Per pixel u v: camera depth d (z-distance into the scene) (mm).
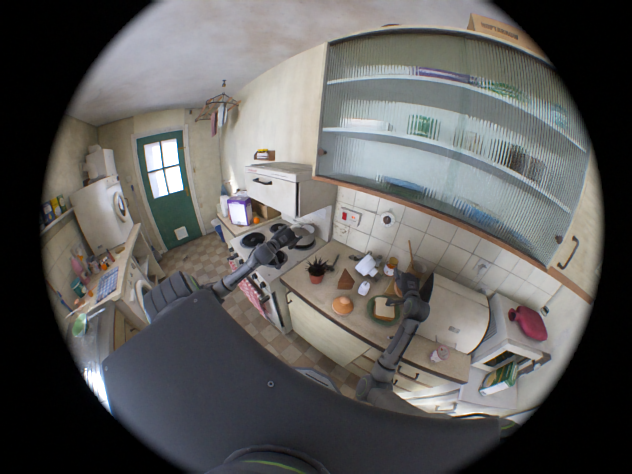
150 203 1368
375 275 750
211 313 101
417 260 737
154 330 61
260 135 1251
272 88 938
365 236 938
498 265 427
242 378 62
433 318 439
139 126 778
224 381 55
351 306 610
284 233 692
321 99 480
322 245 1064
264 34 389
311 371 740
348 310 590
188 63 408
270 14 230
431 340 436
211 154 1995
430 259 703
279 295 843
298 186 665
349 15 255
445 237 615
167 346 57
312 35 445
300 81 770
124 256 524
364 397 254
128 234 713
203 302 108
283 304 920
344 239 1056
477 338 304
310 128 896
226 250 2138
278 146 1149
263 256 555
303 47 576
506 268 392
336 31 399
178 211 1852
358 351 617
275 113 1030
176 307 92
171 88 611
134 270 615
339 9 219
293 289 691
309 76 716
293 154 1077
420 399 383
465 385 222
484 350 273
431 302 471
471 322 351
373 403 211
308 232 976
